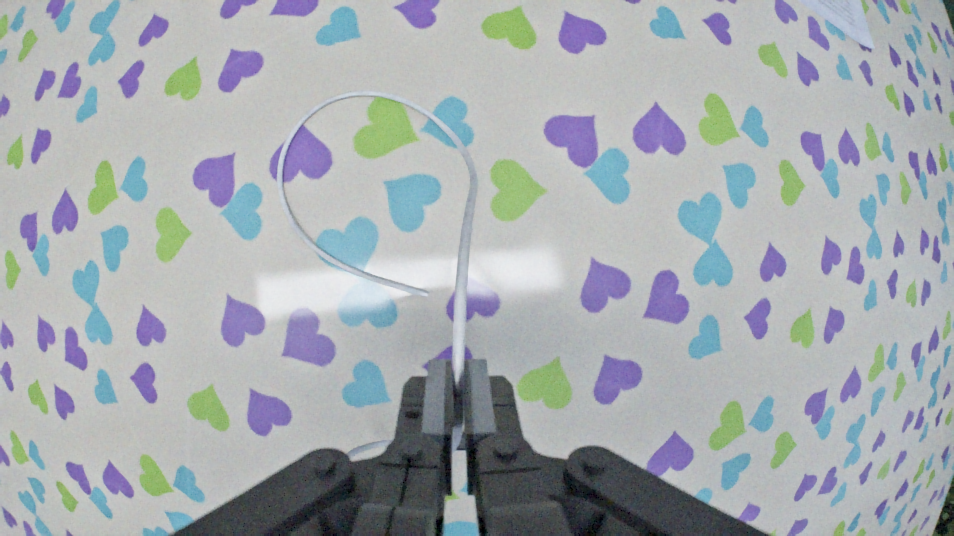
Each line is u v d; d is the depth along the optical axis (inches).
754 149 10.12
